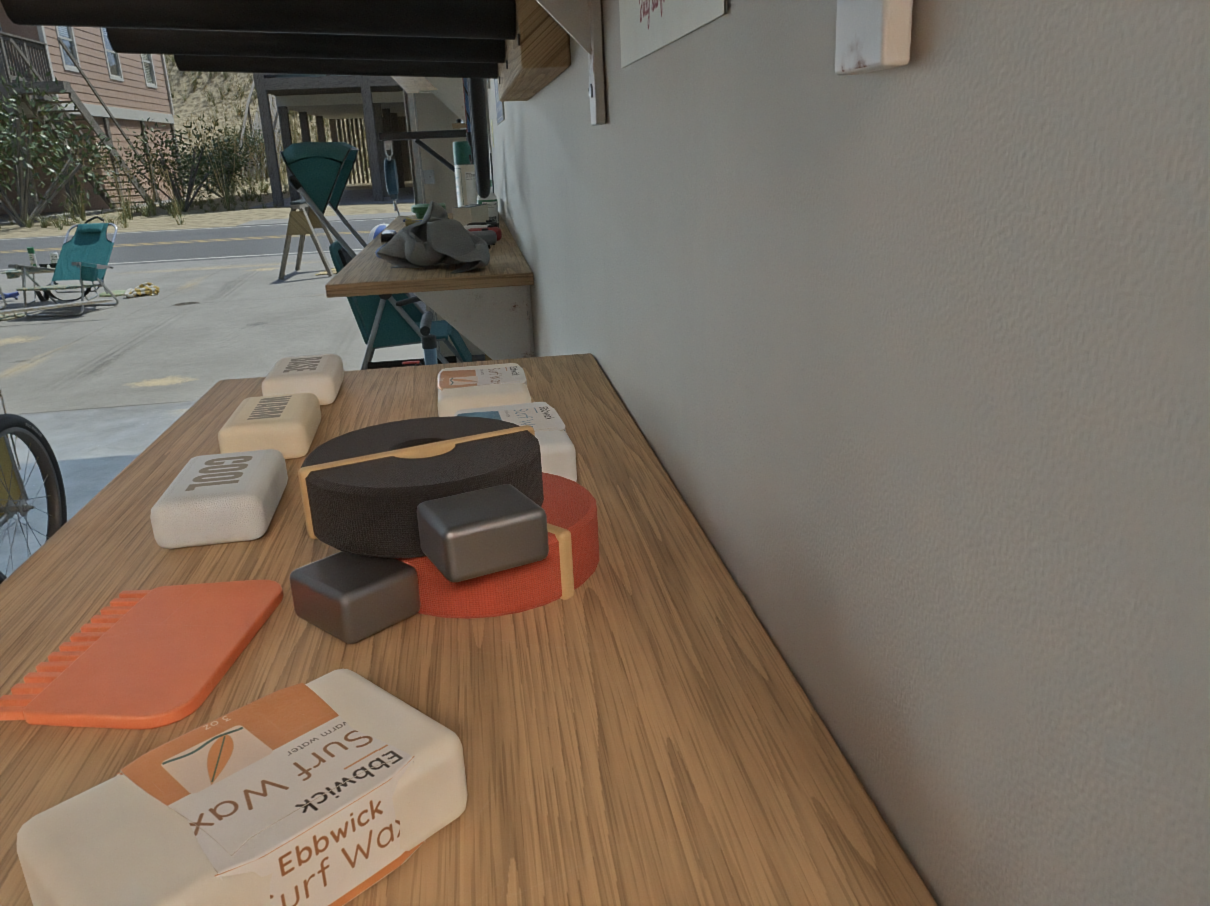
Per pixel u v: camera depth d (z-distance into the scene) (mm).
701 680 273
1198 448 112
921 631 191
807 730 248
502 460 318
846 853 205
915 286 181
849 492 223
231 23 678
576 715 259
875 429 205
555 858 207
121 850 181
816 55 220
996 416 156
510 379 539
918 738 197
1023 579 152
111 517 420
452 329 3813
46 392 4799
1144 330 119
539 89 945
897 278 188
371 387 636
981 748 170
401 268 1463
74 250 7703
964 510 169
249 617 313
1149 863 127
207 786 198
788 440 266
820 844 208
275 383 581
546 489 360
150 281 9219
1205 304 109
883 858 203
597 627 306
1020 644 154
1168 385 116
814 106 224
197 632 305
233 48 862
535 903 195
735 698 264
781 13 241
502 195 2351
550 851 209
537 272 1277
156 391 4717
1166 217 114
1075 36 128
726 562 351
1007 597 157
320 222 9401
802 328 246
